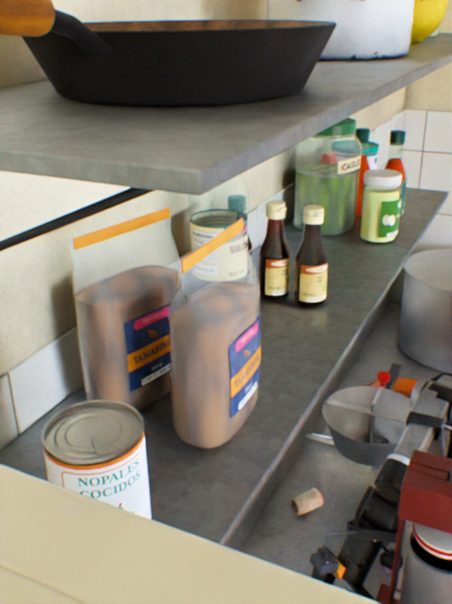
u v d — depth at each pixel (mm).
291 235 1197
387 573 1236
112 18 680
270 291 932
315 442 1604
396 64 701
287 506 1403
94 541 205
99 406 510
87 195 694
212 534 528
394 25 742
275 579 191
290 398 707
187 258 545
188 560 197
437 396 1203
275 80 441
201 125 371
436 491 912
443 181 2123
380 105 1797
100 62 413
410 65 689
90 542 204
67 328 703
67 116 406
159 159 292
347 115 456
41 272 649
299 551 1288
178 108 431
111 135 346
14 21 306
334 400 1445
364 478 1482
